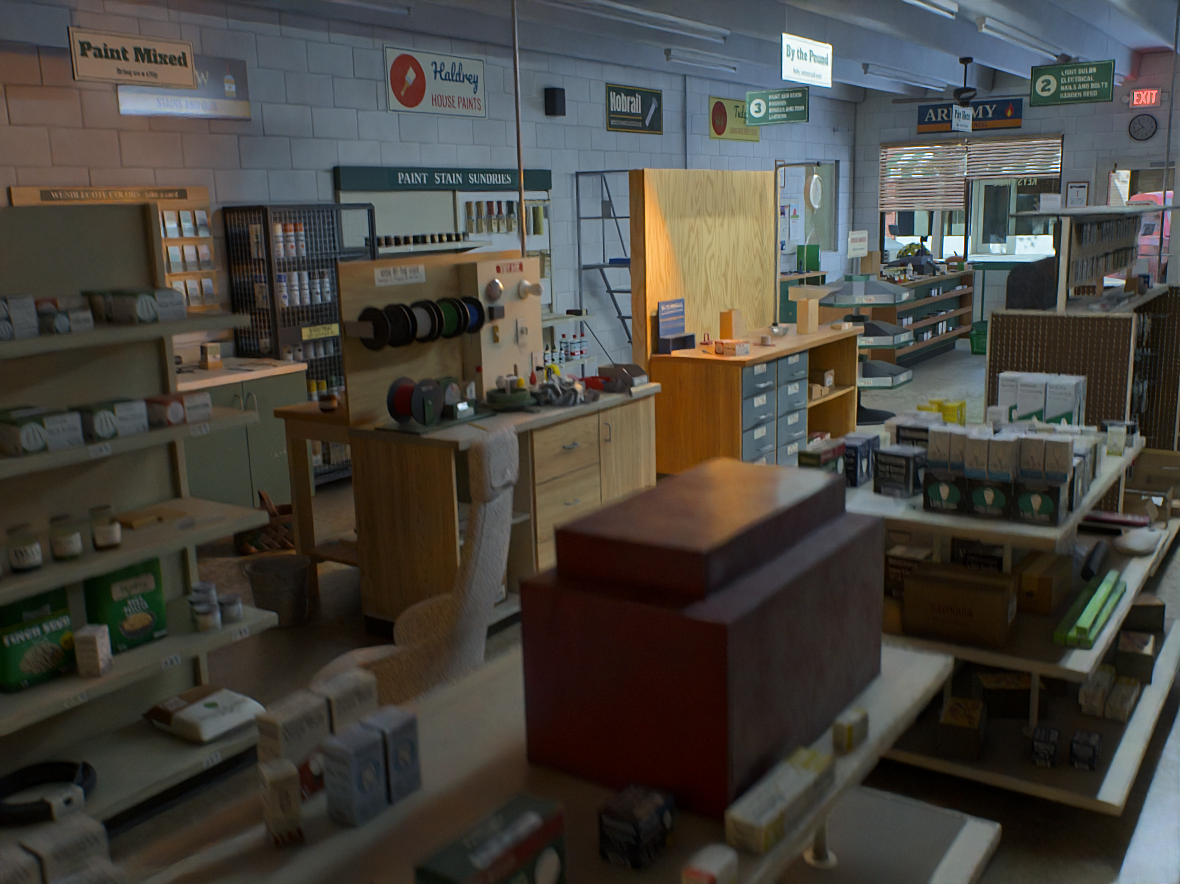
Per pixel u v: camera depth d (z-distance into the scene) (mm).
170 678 3785
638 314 6501
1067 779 3132
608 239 10328
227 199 6831
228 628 3486
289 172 7204
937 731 3435
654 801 1589
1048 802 3299
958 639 3224
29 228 3238
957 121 11706
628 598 1697
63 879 1345
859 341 8647
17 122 5730
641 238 6393
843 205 14902
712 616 1614
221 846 1643
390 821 1697
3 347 2787
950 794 3359
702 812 1679
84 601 3495
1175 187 13079
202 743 3493
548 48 9132
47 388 3329
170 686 3788
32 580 2915
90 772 3235
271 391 6392
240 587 5412
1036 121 13704
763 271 7682
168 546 3239
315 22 7264
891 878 2110
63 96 5917
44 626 3093
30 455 2908
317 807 1743
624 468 5301
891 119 14676
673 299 6617
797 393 6886
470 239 8674
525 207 9060
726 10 8133
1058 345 4949
